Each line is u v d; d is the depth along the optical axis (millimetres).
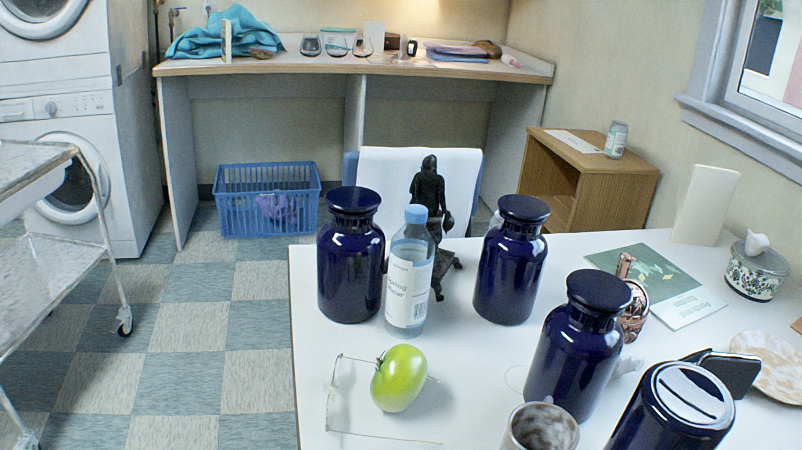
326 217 2647
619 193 1505
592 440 576
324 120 2655
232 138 2577
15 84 1569
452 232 1361
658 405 380
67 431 1214
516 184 2572
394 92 2628
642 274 951
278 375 1594
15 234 2146
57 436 1188
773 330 798
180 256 2169
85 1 1499
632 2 1573
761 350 732
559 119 2161
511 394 647
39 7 1732
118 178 1888
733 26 1186
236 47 1984
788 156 1001
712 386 402
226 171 2660
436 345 728
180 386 1482
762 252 878
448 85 2677
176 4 2154
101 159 1839
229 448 1299
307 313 768
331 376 651
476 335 756
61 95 1647
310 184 2679
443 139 2877
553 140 1641
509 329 775
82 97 1678
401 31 2507
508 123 2630
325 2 2342
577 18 1938
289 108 2575
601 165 1458
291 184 2791
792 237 1012
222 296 1943
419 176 801
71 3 1461
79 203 2105
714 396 390
